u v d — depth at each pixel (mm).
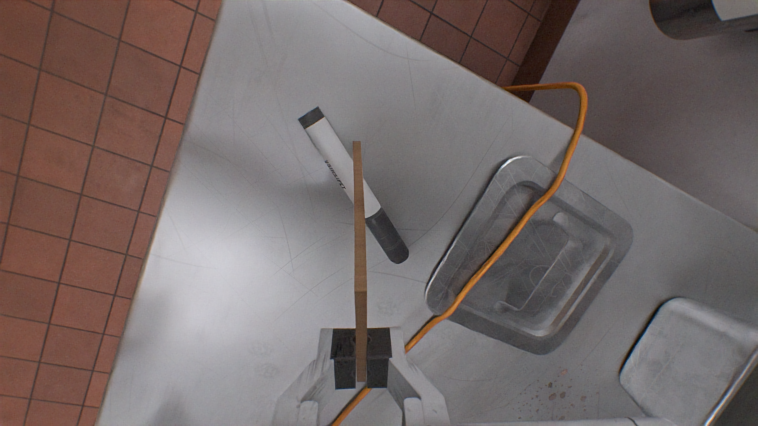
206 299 272
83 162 999
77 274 1087
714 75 612
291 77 238
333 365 130
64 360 1159
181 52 971
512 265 327
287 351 302
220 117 235
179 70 983
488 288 329
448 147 278
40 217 1017
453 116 271
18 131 944
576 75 930
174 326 273
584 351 385
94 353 1174
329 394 132
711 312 344
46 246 1044
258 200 258
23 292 1068
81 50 921
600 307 370
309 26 231
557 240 329
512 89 393
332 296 296
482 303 332
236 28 222
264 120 242
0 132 936
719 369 315
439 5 1081
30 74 913
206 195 249
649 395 363
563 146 301
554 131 294
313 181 262
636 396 376
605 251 342
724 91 589
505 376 370
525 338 348
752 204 506
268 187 256
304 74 239
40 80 921
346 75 245
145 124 1004
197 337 280
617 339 391
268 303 285
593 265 346
